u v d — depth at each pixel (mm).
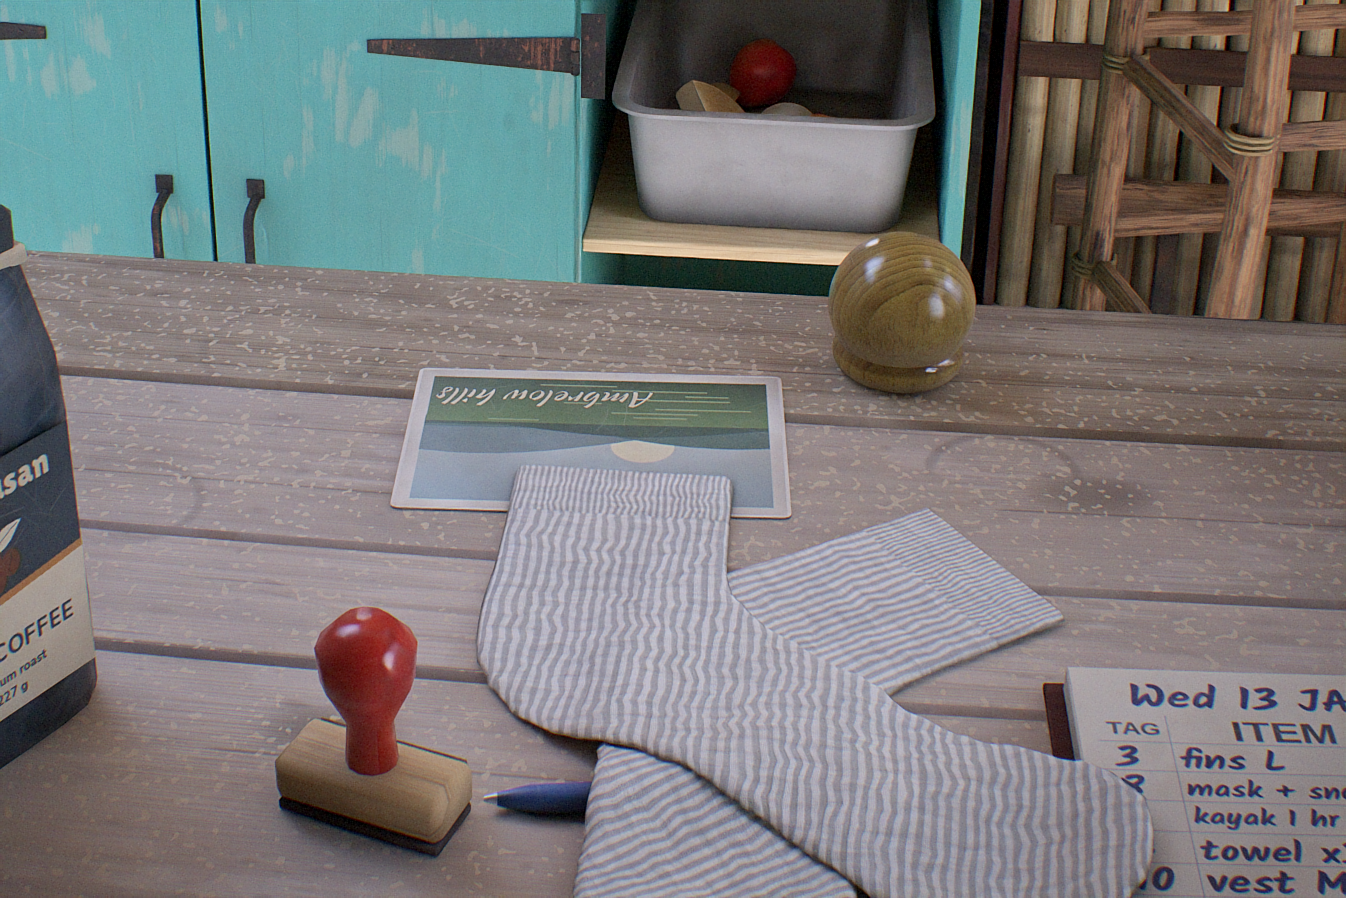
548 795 649
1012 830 633
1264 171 2097
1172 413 872
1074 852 617
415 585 761
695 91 2240
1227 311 2158
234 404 875
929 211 2231
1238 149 2091
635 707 686
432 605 751
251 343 921
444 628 739
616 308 953
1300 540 787
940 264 874
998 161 2788
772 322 942
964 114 2069
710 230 2187
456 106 2102
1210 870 608
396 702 624
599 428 858
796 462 838
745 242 2163
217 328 933
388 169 2137
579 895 614
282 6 2080
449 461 835
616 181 2294
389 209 2154
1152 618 744
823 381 895
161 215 2147
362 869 628
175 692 704
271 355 912
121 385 887
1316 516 802
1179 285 2827
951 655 719
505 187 2130
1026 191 2796
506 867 630
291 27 2087
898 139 2125
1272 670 716
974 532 794
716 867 624
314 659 722
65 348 915
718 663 709
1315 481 824
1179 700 681
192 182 2166
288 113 2124
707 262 2681
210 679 710
